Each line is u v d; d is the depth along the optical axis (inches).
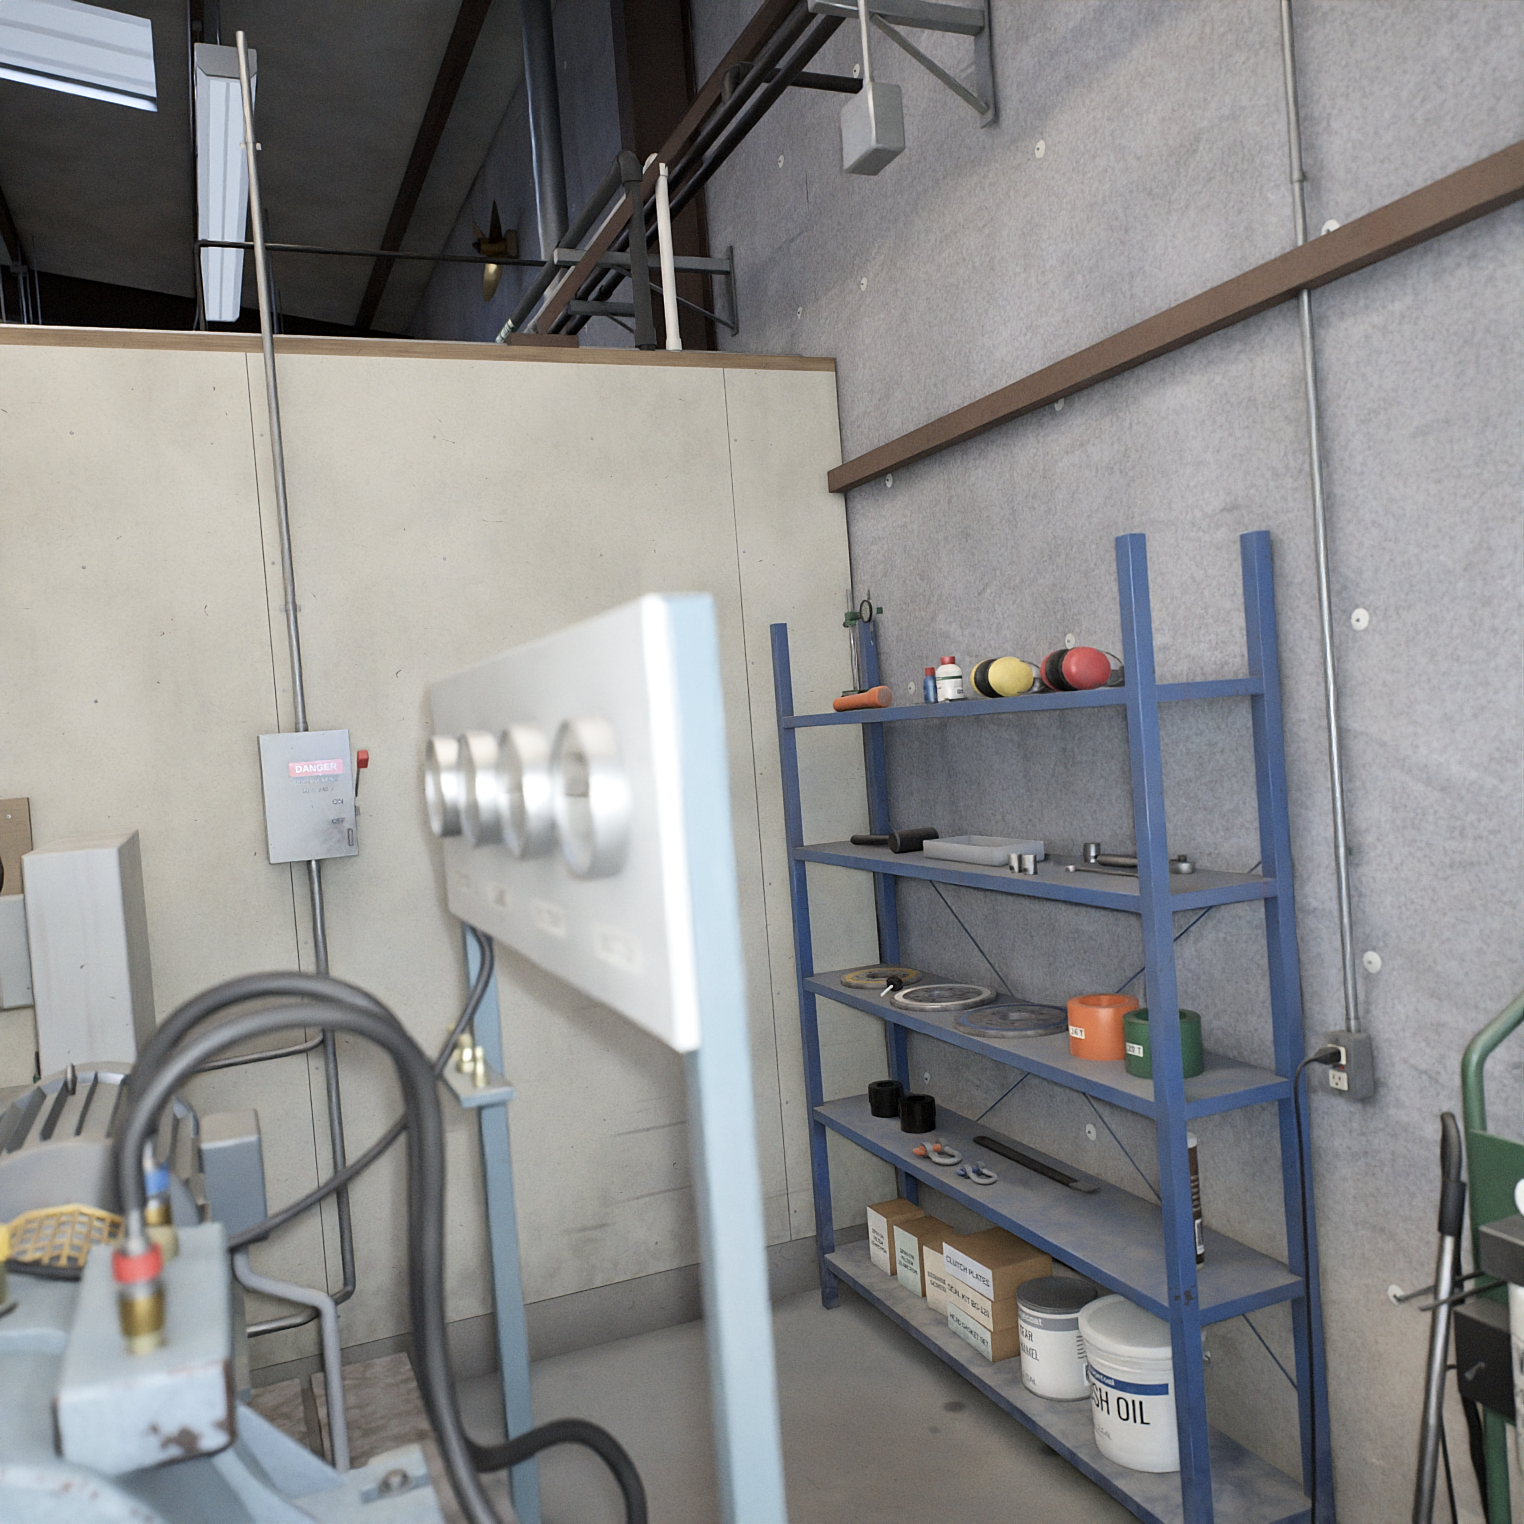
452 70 248.46
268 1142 124.96
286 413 125.85
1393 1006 84.67
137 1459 34.60
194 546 122.74
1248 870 94.48
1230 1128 99.23
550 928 40.91
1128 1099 90.68
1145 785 86.24
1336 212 84.35
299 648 124.92
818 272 150.07
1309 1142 91.33
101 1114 69.70
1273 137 87.86
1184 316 93.68
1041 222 111.74
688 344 180.39
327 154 298.36
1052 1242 100.71
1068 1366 107.41
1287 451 88.79
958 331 124.33
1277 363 89.01
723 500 142.67
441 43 251.04
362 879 128.30
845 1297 143.80
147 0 241.93
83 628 119.23
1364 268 82.13
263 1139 124.80
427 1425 84.43
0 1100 110.24
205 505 123.12
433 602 130.98
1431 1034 82.09
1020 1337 110.48
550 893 40.61
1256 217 90.06
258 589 124.84
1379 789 84.14
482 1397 127.93
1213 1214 101.72
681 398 140.90
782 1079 145.00
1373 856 85.03
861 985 132.04
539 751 39.23
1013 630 120.95
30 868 89.03
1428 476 79.20
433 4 238.56
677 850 30.12
